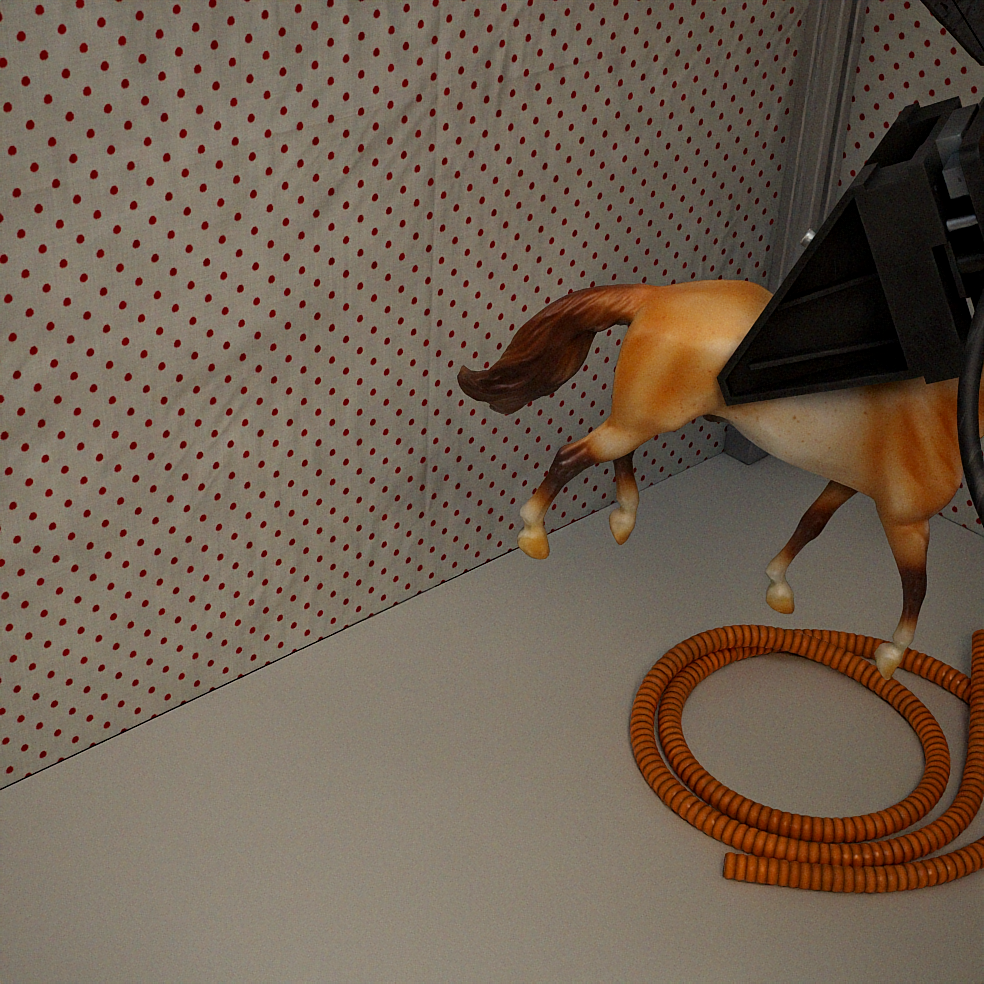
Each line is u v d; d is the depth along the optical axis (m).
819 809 0.971
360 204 0.959
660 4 1.063
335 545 1.064
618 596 1.149
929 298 0.518
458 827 0.944
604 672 1.075
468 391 0.650
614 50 1.051
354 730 1.014
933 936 0.889
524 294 1.088
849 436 0.594
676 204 1.159
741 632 1.072
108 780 0.965
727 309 0.585
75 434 0.888
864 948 0.879
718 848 0.939
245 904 0.886
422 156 0.976
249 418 0.968
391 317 1.014
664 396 0.593
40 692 0.946
